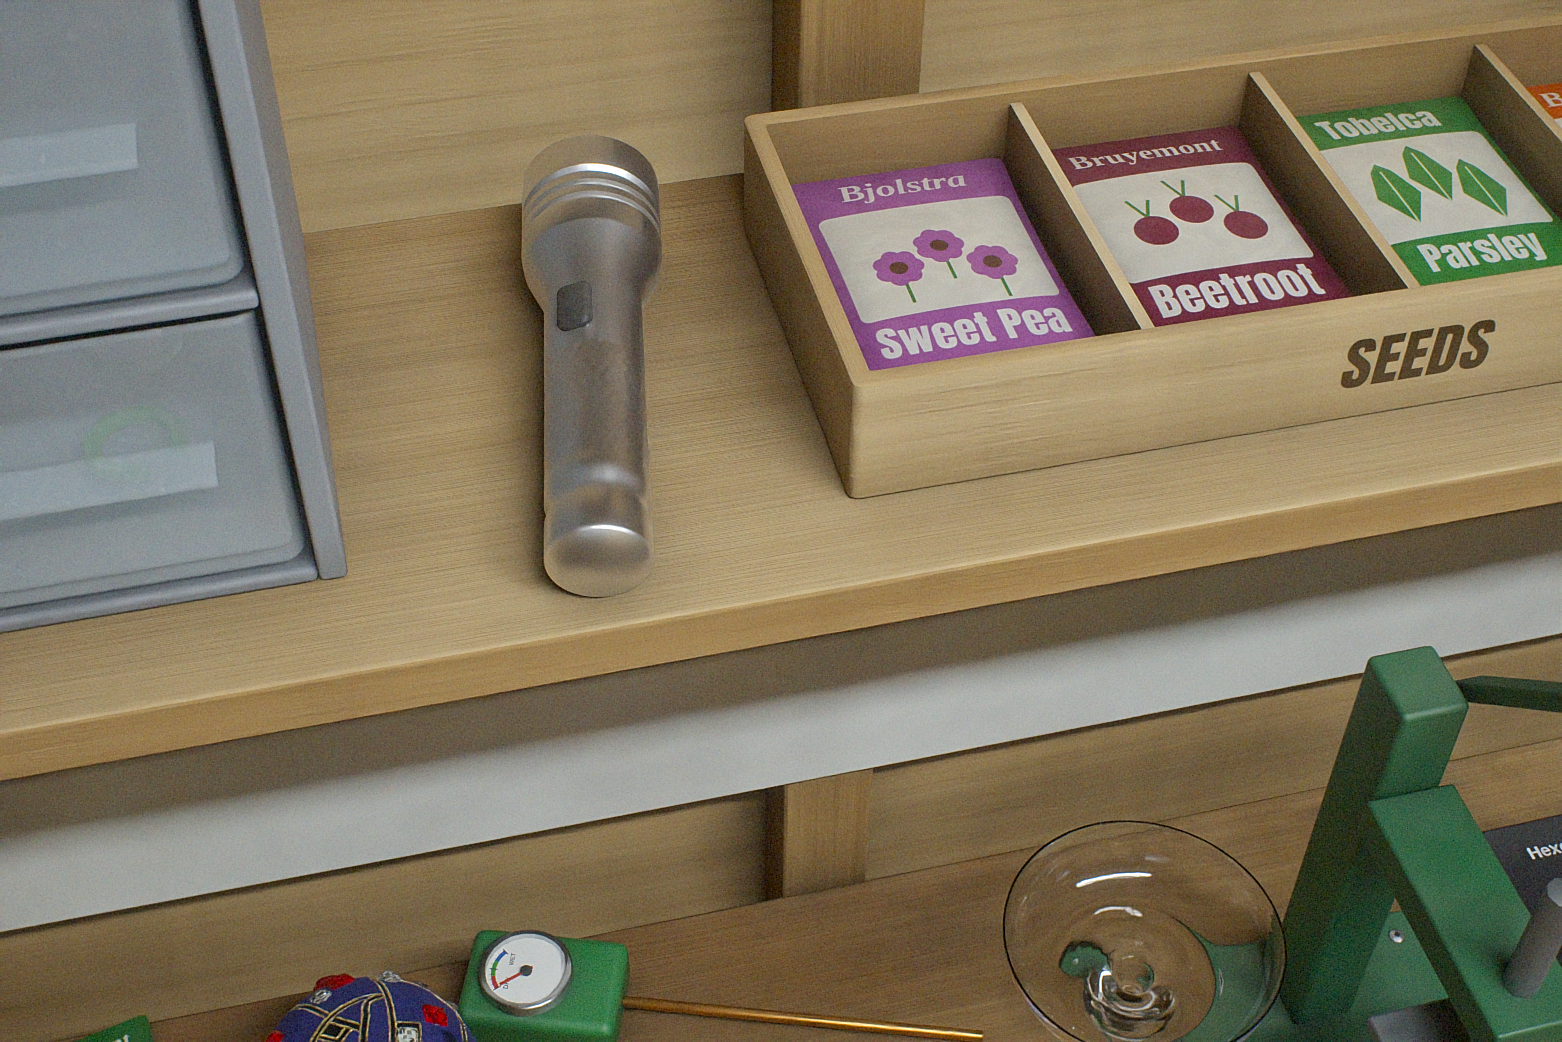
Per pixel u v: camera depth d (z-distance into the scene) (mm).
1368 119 696
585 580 556
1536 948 744
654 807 944
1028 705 960
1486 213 655
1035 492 597
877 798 1060
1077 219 626
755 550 579
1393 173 669
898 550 580
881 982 987
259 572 563
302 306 558
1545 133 668
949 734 961
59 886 881
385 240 679
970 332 609
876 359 603
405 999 872
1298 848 1046
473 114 716
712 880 1075
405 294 659
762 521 587
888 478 590
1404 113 699
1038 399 583
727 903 1093
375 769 878
